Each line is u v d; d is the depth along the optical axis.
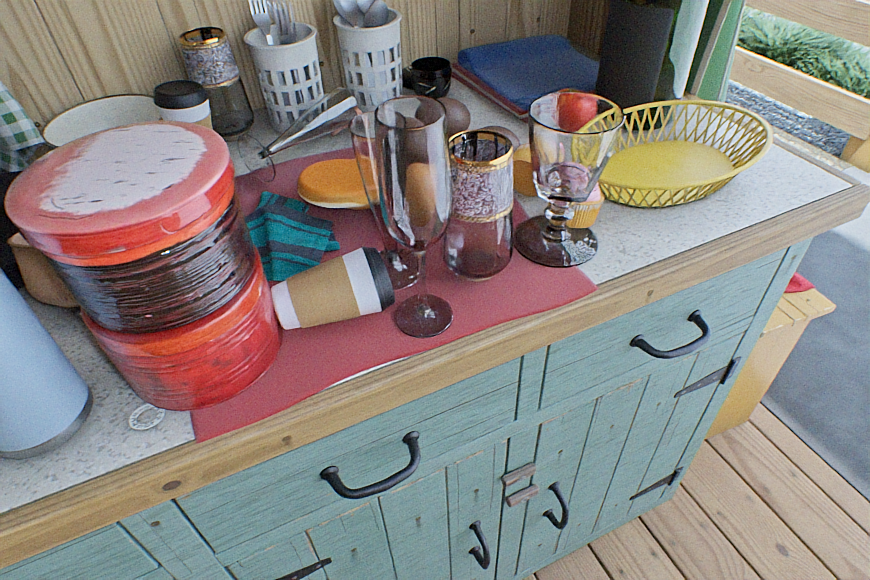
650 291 0.594
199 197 0.377
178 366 0.439
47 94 0.769
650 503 1.225
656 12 0.691
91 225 0.350
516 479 0.792
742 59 2.640
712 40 0.814
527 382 0.663
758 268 0.739
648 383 0.816
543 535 1.040
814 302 1.161
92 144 0.418
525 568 1.120
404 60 0.960
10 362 0.395
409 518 0.753
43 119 0.785
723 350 0.861
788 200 0.668
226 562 0.623
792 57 2.980
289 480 0.577
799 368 1.604
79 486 0.434
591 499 1.031
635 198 0.677
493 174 0.487
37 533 0.424
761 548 1.250
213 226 0.401
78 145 0.419
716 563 1.231
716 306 0.755
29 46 0.728
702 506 1.325
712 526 1.289
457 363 0.524
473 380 0.610
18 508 0.423
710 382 0.917
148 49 0.787
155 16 0.766
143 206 0.360
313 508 0.631
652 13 0.693
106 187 0.373
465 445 0.693
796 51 3.031
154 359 0.430
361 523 0.703
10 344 0.392
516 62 0.945
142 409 0.482
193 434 0.464
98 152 0.407
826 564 1.222
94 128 0.802
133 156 0.400
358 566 0.777
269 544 0.638
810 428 1.463
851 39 2.190
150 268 0.381
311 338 0.536
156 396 0.467
